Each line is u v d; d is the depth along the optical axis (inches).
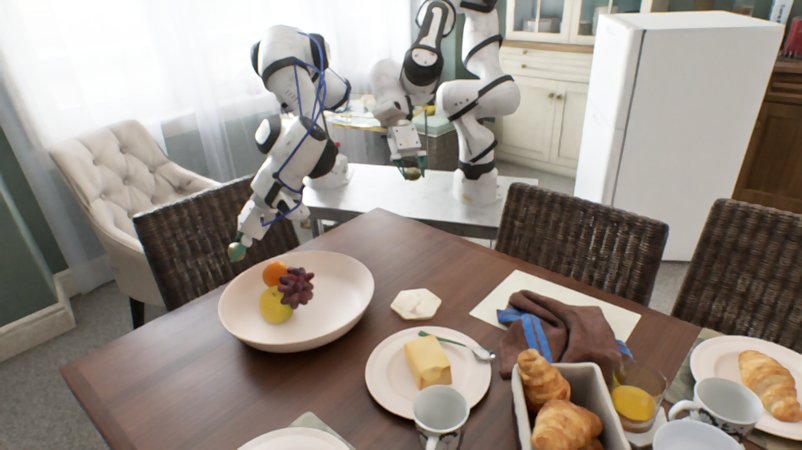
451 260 48.54
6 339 81.03
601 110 94.30
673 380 33.67
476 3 56.43
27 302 82.32
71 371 37.03
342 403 33.29
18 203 86.46
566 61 125.69
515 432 30.35
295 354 37.67
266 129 39.03
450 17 51.25
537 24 130.66
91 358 38.20
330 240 53.02
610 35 89.33
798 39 98.19
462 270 46.91
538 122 138.41
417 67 46.57
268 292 40.17
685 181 90.03
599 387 28.96
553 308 37.85
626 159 89.33
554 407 26.72
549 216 49.86
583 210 46.25
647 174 90.26
